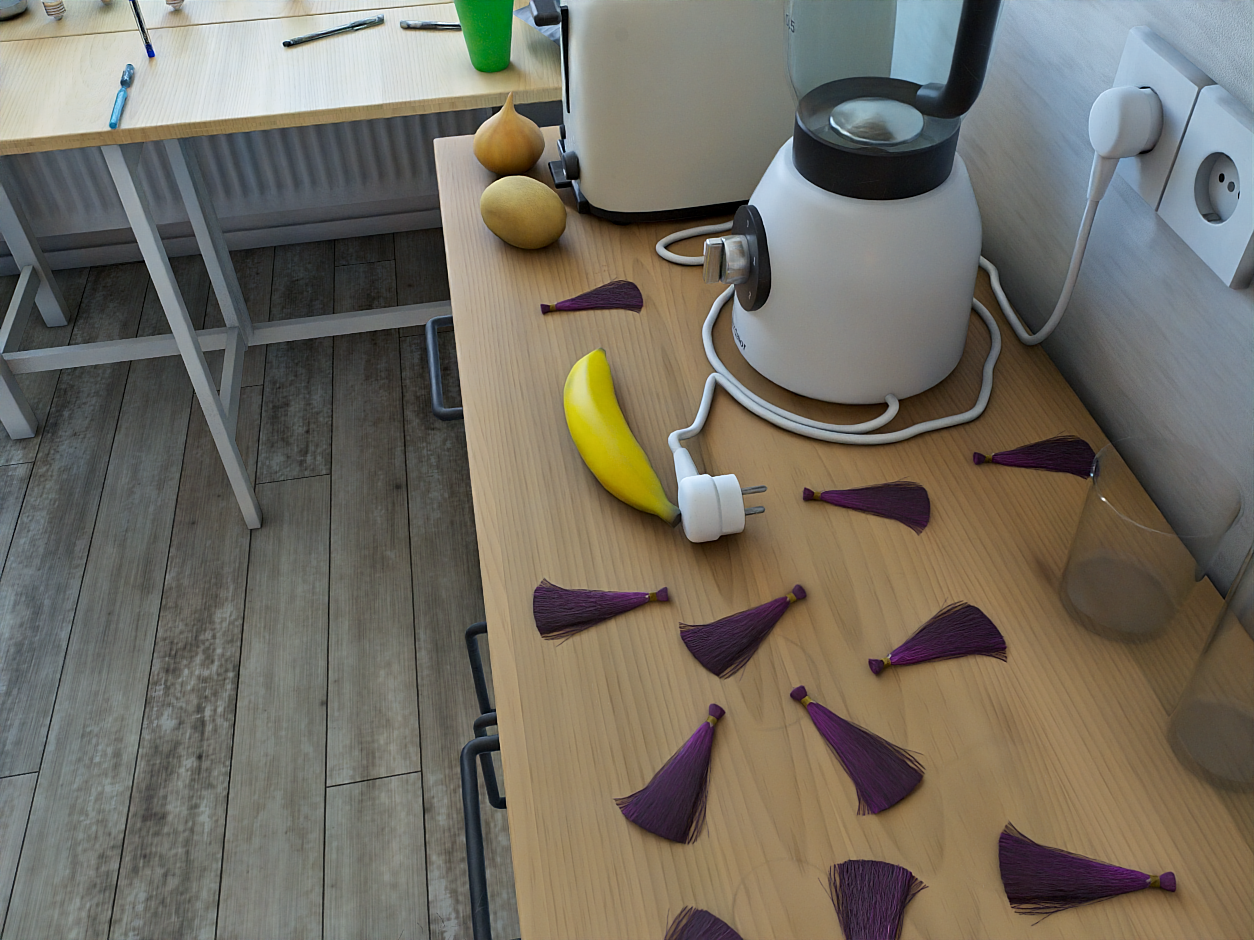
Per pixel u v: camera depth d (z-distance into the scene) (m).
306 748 1.580
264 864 1.459
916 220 0.694
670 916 0.528
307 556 1.837
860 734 0.592
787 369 0.769
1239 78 0.605
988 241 0.921
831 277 0.709
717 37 0.848
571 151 0.947
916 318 0.726
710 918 0.524
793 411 0.780
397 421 2.070
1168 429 0.712
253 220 2.455
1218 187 0.632
